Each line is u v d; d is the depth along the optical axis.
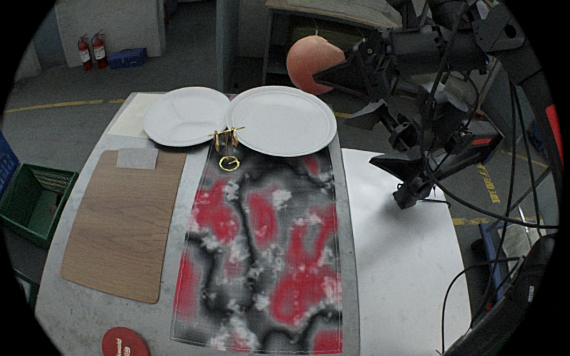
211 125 0.575
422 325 0.412
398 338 0.397
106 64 2.168
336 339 0.323
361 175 0.659
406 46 0.214
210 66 2.197
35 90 1.912
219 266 0.383
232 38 1.889
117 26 1.945
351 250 0.425
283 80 2.132
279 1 1.476
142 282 0.341
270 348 0.308
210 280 0.366
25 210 0.983
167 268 0.367
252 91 0.641
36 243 0.901
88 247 0.354
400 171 0.364
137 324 0.297
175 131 0.551
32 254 0.884
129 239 0.383
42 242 0.814
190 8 3.634
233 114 0.584
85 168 0.463
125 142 0.524
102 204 0.414
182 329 0.308
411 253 0.526
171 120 0.574
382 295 0.460
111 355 0.236
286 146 0.547
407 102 2.209
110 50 2.166
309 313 0.349
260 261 0.397
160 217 0.420
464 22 0.162
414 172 0.336
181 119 0.570
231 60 2.011
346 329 0.335
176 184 0.468
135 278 0.342
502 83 2.039
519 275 0.156
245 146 0.551
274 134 0.571
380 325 0.417
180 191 0.463
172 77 2.040
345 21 1.468
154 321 0.307
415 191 0.514
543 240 0.143
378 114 0.396
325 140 0.558
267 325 0.331
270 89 0.660
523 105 1.718
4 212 0.747
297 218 0.455
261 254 0.405
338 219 0.463
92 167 0.468
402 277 0.487
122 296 0.318
